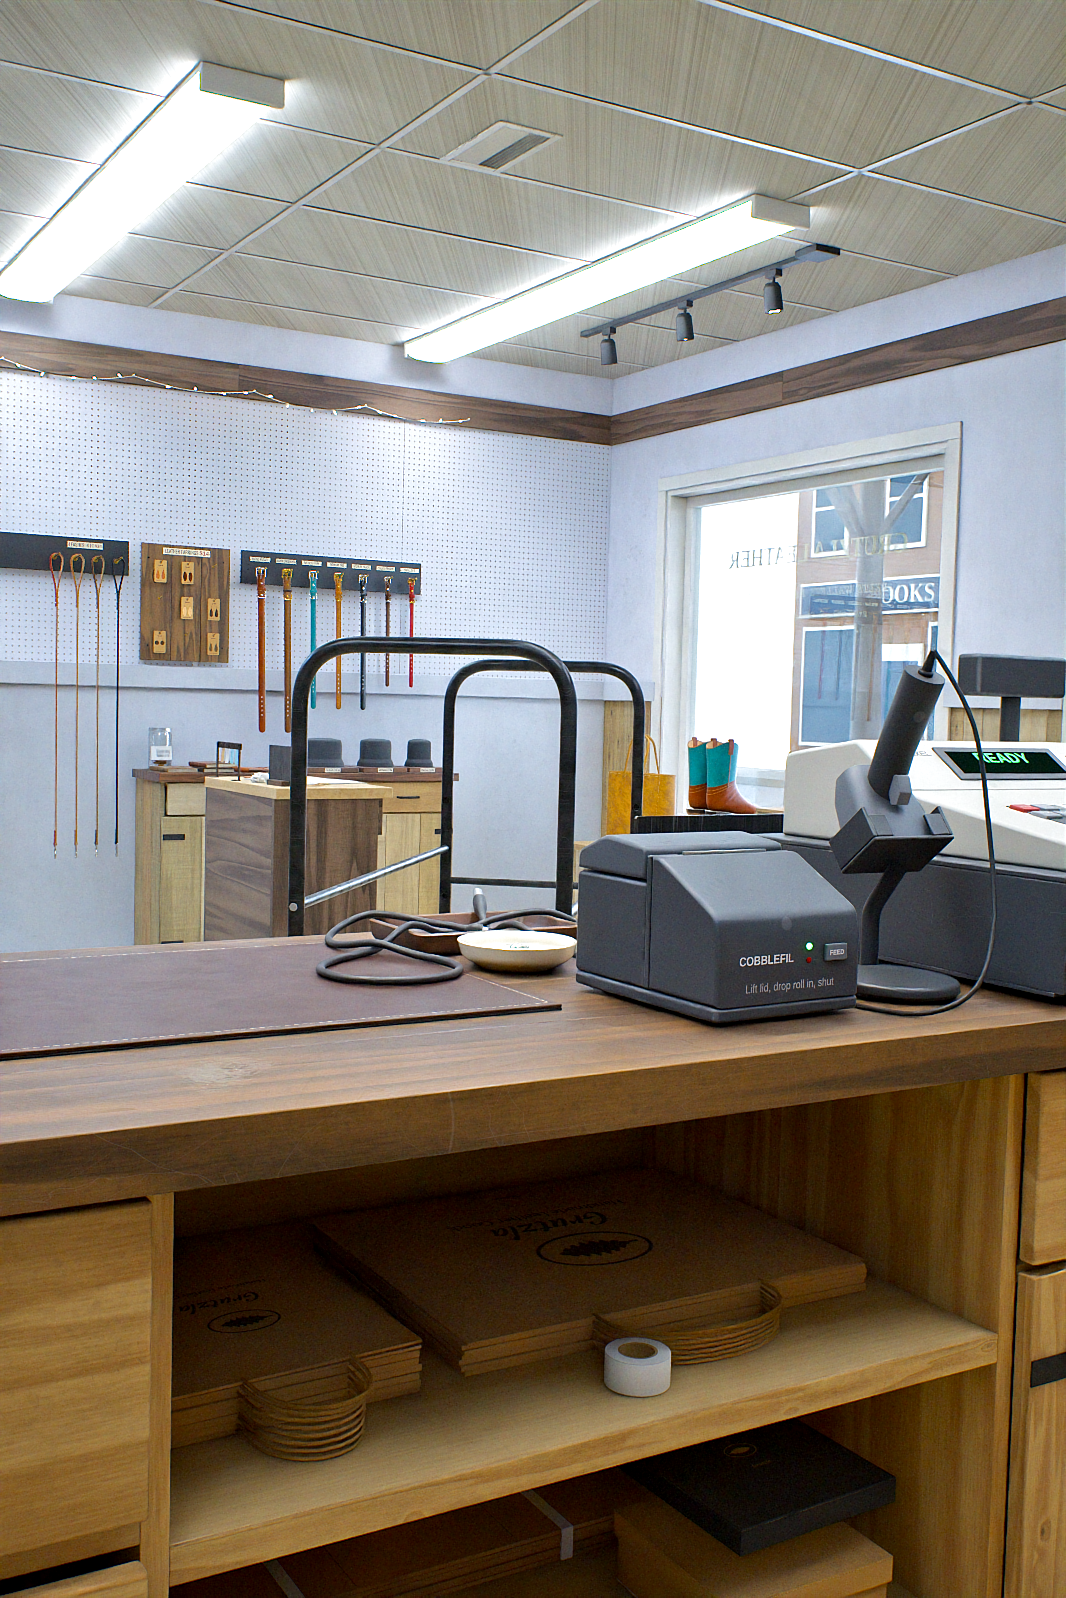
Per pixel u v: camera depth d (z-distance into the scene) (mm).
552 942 1457
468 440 7160
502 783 7364
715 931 1165
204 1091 946
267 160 4596
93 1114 888
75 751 6260
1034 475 5313
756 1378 1190
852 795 1340
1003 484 5432
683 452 7050
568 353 7003
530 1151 1659
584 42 3718
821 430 6246
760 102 4056
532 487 7348
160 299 6235
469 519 7188
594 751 7616
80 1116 883
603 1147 1707
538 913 1609
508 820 7393
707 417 6858
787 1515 1256
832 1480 1312
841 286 5792
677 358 7056
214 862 4913
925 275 5620
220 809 4862
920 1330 1291
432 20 3619
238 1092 946
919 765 1538
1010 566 5407
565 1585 1373
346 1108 929
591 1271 1335
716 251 5156
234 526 6619
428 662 7126
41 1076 972
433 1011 1183
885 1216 1402
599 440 7495
